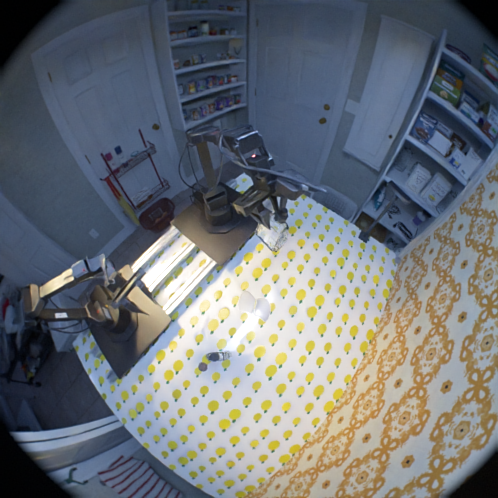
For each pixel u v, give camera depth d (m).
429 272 0.502
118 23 0.364
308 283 0.775
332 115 1.329
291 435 0.447
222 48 1.187
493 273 0.189
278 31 0.920
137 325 0.596
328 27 0.698
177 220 0.870
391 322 0.582
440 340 0.282
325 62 0.982
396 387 0.320
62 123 0.605
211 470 0.338
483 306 0.188
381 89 0.818
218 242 0.812
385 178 1.098
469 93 0.341
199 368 0.566
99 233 1.447
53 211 0.888
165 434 0.409
